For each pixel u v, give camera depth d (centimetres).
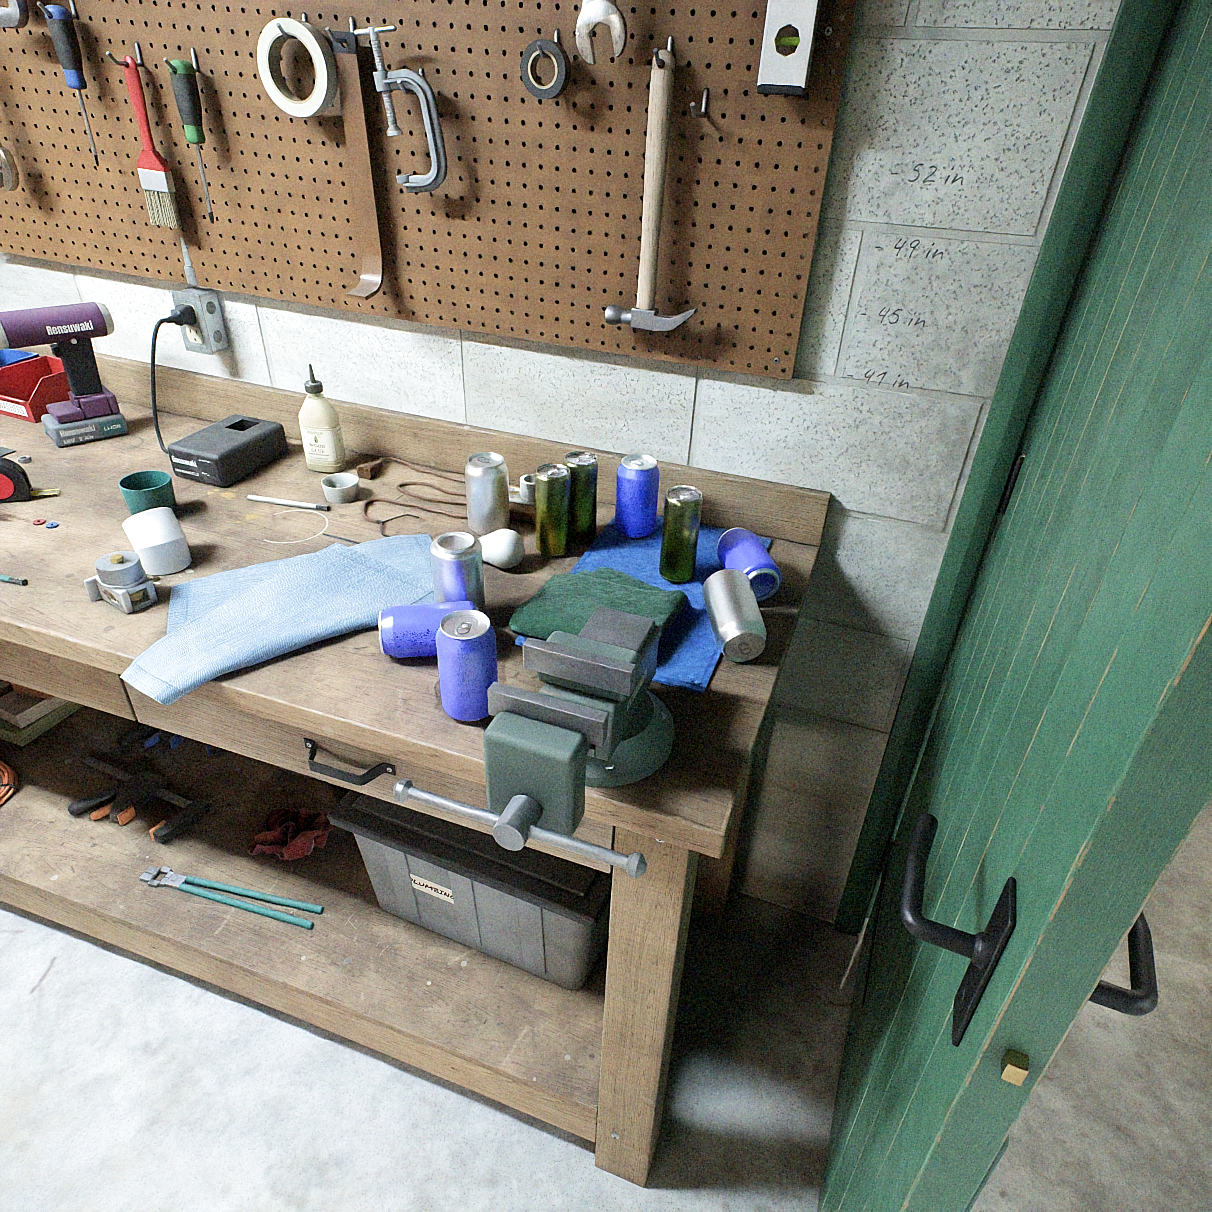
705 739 97.0
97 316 149.2
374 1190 138.6
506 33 112.6
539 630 109.5
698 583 124.0
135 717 120.5
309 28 117.7
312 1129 145.6
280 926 156.6
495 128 119.2
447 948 154.0
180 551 121.0
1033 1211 140.5
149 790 179.6
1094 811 46.8
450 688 94.4
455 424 148.1
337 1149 143.3
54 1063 153.6
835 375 123.1
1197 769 42.3
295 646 106.3
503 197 123.7
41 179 150.5
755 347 122.1
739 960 174.5
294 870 166.9
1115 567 55.7
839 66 102.0
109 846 170.4
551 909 131.5
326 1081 152.0
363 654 107.6
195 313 150.9
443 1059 142.1
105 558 112.4
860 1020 142.3
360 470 148.4
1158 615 44.8
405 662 106.5
